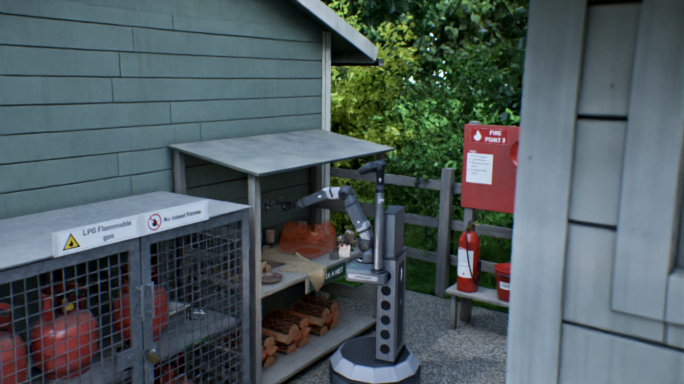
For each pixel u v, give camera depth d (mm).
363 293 4930
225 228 4319
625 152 781
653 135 762
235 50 4218
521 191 857
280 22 4562
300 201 3953
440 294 5640
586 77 800
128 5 3515
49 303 2798
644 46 755
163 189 3843
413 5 11125
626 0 780
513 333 894
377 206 3583
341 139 4723
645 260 786
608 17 778
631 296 801
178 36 3816
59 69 3230
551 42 810
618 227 798
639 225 784
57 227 2917
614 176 798
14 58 3048
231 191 4328
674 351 793
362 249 3813
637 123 770
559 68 809
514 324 891
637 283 795
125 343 3206
